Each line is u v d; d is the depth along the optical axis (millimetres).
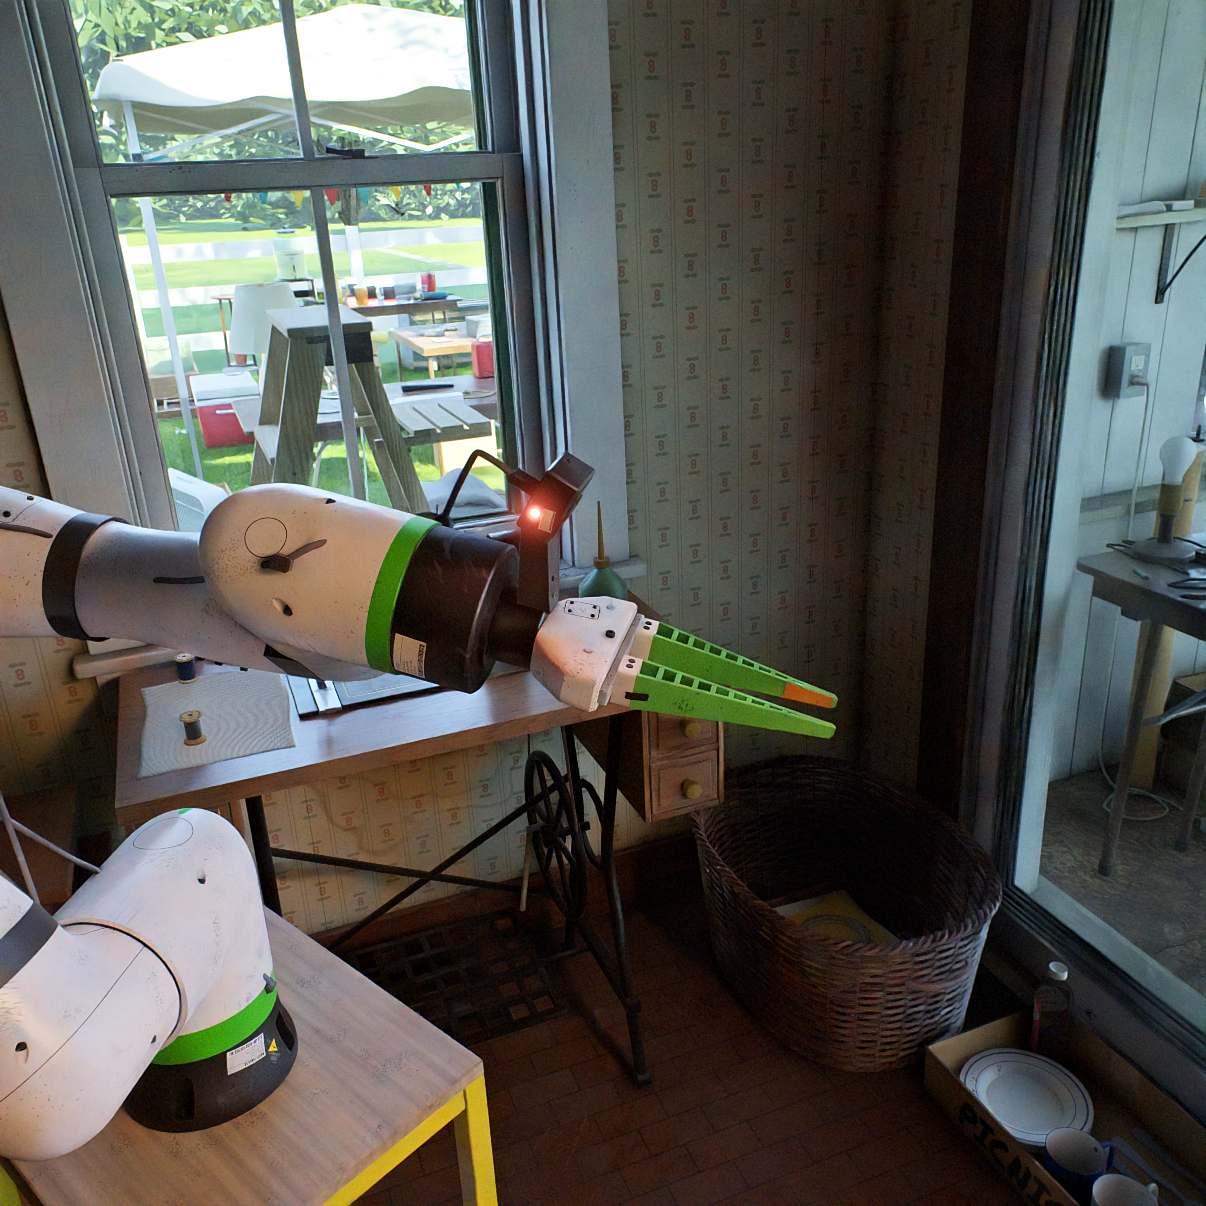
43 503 857
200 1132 972
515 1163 1767
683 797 1718
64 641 1769
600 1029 2027
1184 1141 1711
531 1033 2026
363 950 2016
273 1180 921
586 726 1912
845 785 2493
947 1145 1762
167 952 855
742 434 2101
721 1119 1827
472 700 1603
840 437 2185
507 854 2215
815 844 2495
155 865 912
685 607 2180
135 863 913
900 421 2125
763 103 1906
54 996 770
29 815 1666
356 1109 985
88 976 800
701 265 1959
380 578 665
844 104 1961
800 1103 1850
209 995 946
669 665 711
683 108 1857
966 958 1854
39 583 822
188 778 1432
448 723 1539
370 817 2073
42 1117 754
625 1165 1753
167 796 1393
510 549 697
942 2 1833
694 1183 1717
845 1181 1709
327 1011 1101
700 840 2062
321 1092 1005
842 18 1909
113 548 830
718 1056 1953
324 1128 968
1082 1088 1811
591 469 668
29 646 1752
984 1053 1888
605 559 1889
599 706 1587
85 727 1825
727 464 2110
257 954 984
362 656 688
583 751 2202
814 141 1963
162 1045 888
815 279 2051
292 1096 1003
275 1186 916
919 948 1764
